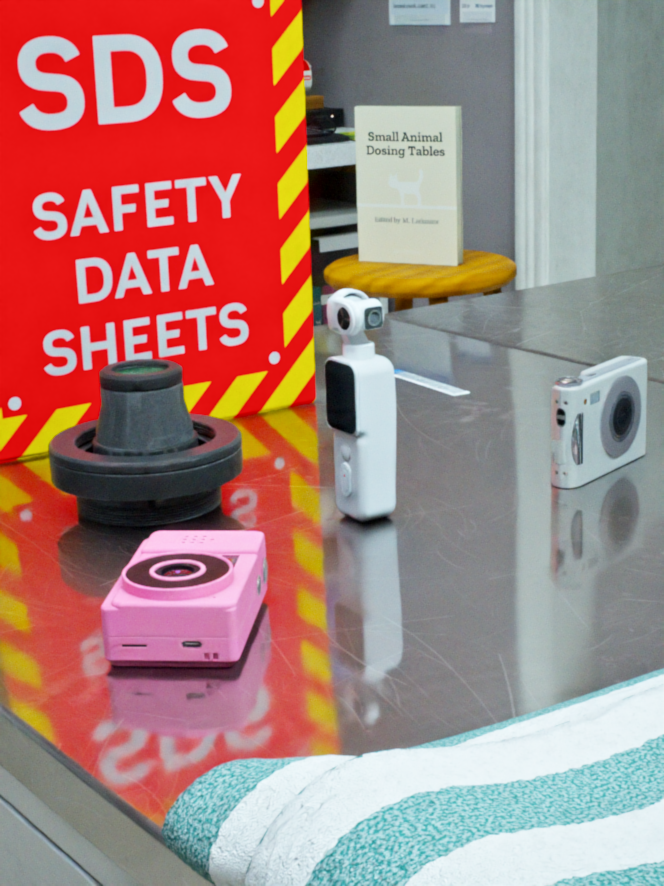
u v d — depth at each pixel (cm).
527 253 303.9
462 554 84.1
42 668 71.7
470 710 66.1
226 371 110.8
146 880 58.8
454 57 312.5
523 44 294.4
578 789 50.0
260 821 49.9
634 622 74.5
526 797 48.9
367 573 81.8
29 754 65.9
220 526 89.7
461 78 312.0
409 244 276.7
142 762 62.7
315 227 324.4
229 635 70.2
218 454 89.7
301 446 104.6
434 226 273.6
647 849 46.1
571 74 295.6
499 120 305.4
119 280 104.9
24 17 97.7
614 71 415.7
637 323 137.7
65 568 84.0
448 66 314.4
